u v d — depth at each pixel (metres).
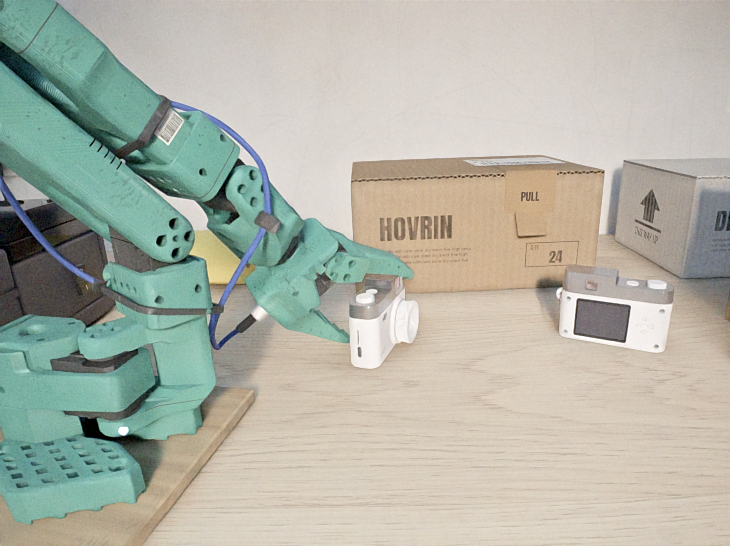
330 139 0.698
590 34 0.649
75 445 0.249
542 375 0.351
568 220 0.494
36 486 0.219
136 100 0.211
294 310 0.327
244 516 0.236
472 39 0.654
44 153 0.185
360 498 0.245
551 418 0.302
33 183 0.225
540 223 0.485
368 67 0.667
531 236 0.498
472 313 0.462
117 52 0.665
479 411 0.313
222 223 0.305
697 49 0.652
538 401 0.320
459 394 0.332
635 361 0.363
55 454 0.241
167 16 0.650
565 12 0.641
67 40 0.184
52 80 0.191
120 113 0.208
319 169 0.712
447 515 0.232
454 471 0.261
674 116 0.680
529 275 0.511
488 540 0.217
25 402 0.242
